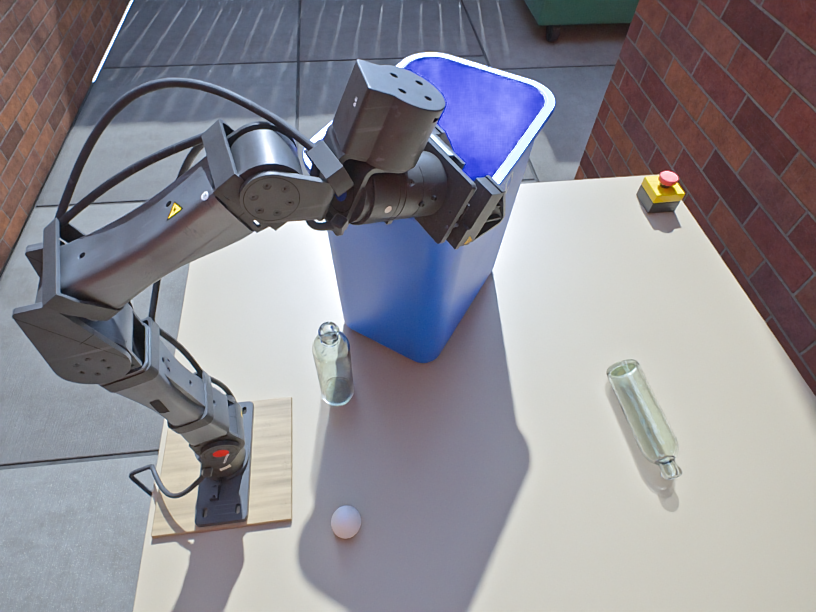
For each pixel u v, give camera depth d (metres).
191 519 0.752
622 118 1.766
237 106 2.974
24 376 1.880
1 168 2.224
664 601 0.710
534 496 0.792
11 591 1.464
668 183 1.145
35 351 1.946
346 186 0.408
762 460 0.836
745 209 1.247
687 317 1.010
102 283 0.418
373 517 0.768
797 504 0.794
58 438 1.741
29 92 2.464
